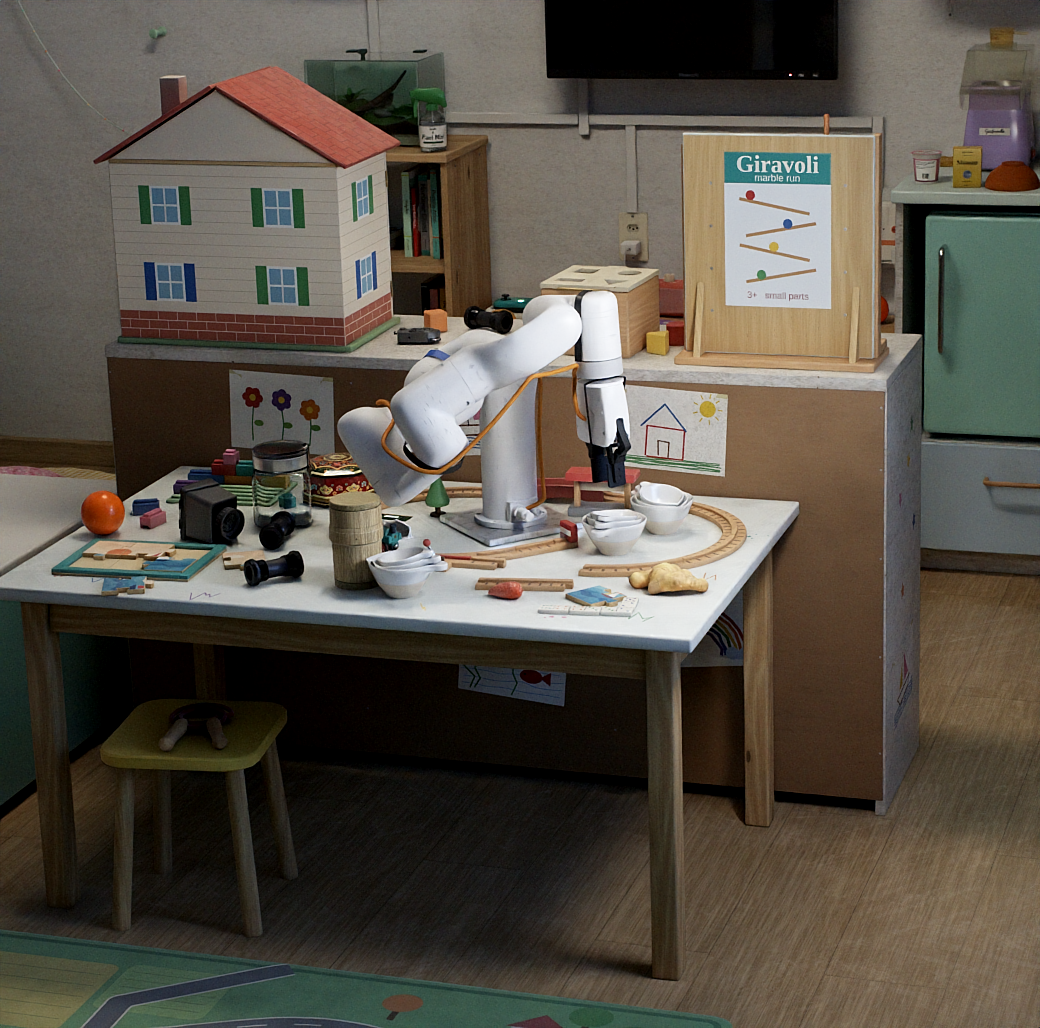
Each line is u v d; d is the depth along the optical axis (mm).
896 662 4796
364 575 4239
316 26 6733
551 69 6437
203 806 4931
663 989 4152
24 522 5113
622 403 4288
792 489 4655
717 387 4648
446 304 6481
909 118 6312
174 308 4979
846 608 4684
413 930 4388
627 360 4750
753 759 4714
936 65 6258
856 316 4604
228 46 6826
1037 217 5817
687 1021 4038
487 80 6626
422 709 5015
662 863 4127
